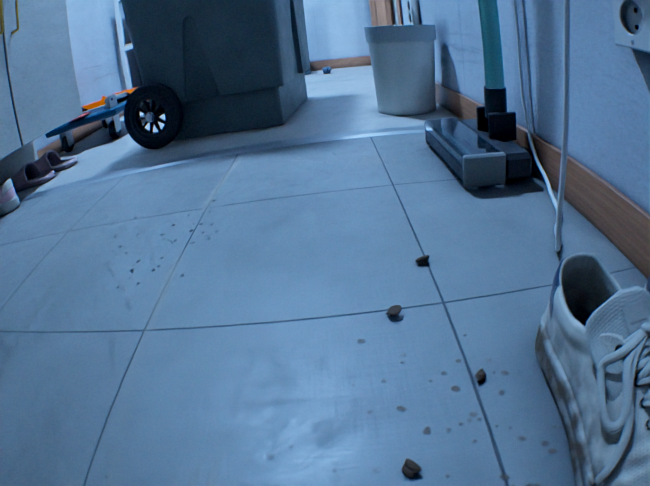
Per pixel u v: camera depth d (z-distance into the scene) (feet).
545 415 0.801
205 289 1.451
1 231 2.449
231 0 2.984
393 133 2.955
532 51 1.800
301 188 2.190
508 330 1.079
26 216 2.629
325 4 7.475
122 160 3.530
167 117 3.448
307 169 2.452
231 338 1.203
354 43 7.918
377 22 7.264
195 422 0.924
